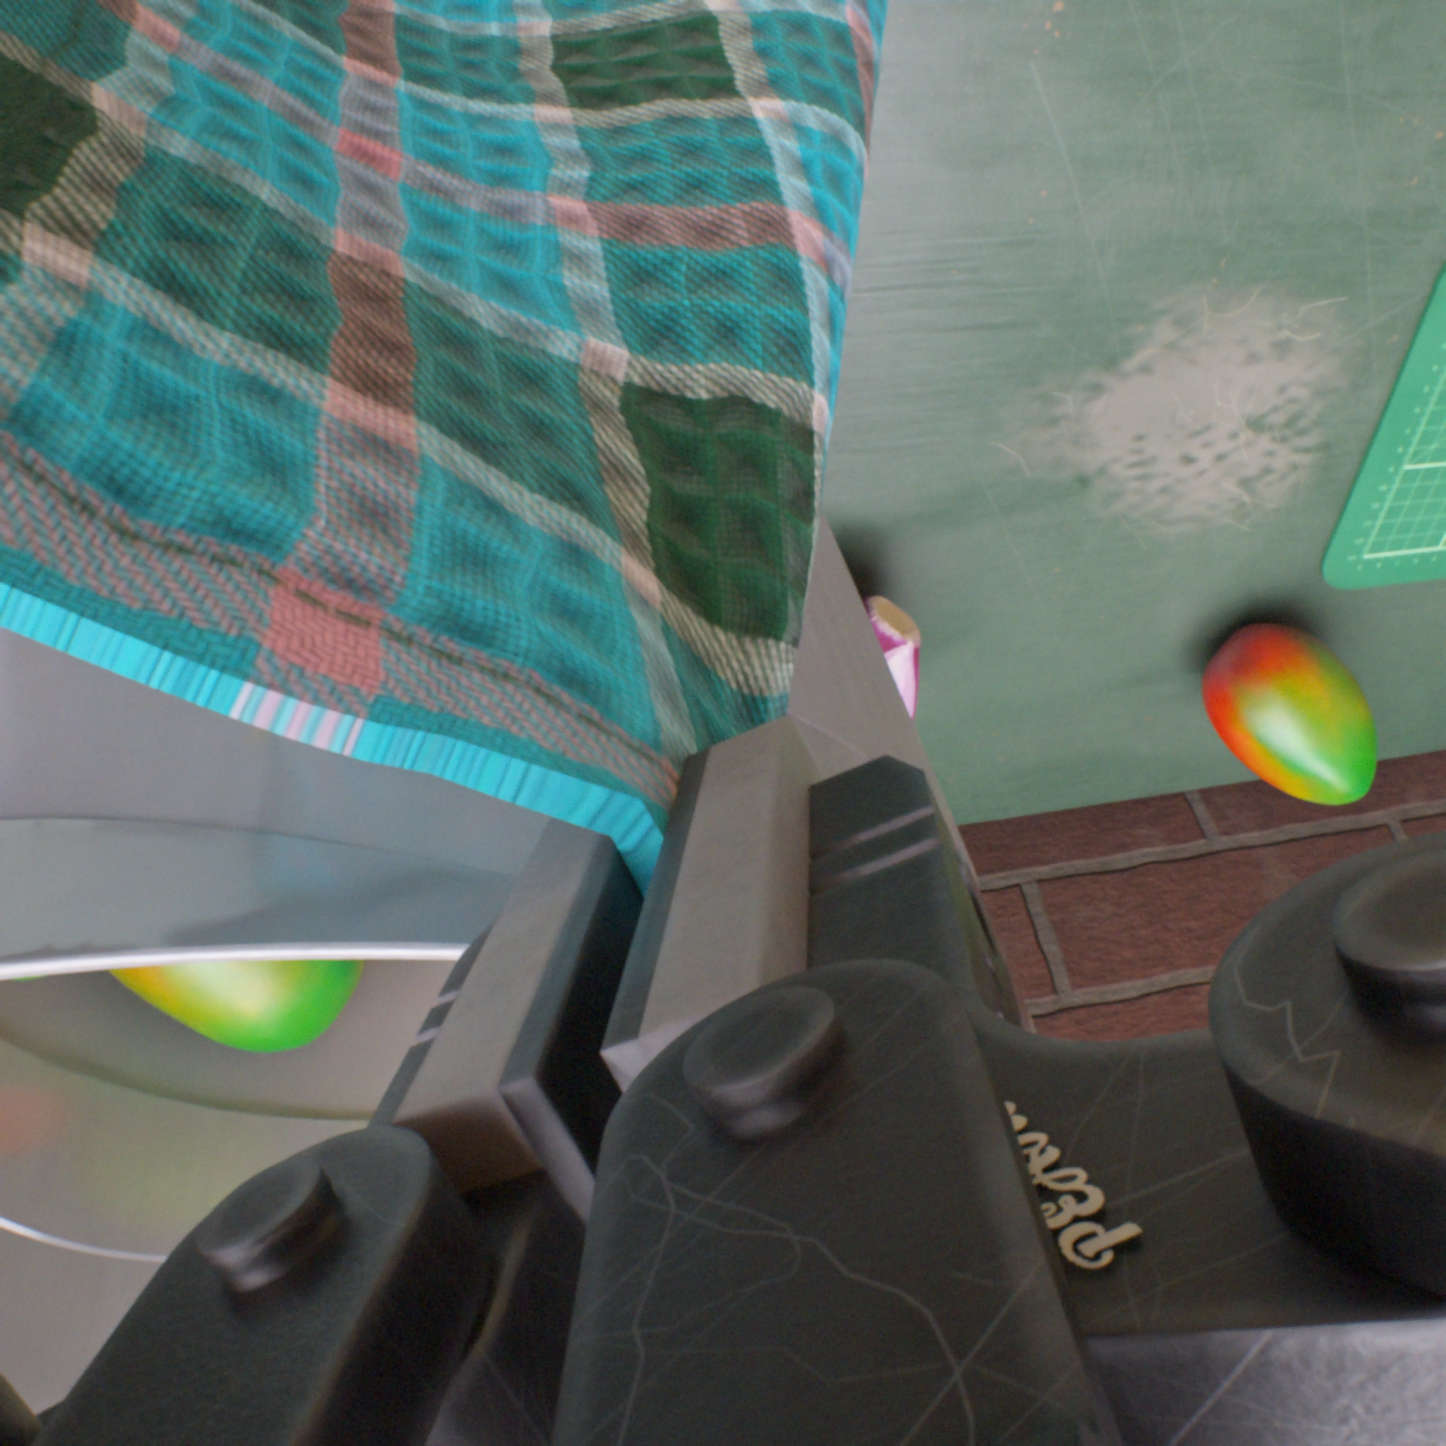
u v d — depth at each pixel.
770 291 0.122
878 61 0.171
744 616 0.098
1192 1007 0.601
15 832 0.128
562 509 0.088
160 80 0.096
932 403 0.430
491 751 0.065
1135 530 0.492
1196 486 0.478
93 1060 0.325
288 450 0.073
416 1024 0.387
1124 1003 0.604
